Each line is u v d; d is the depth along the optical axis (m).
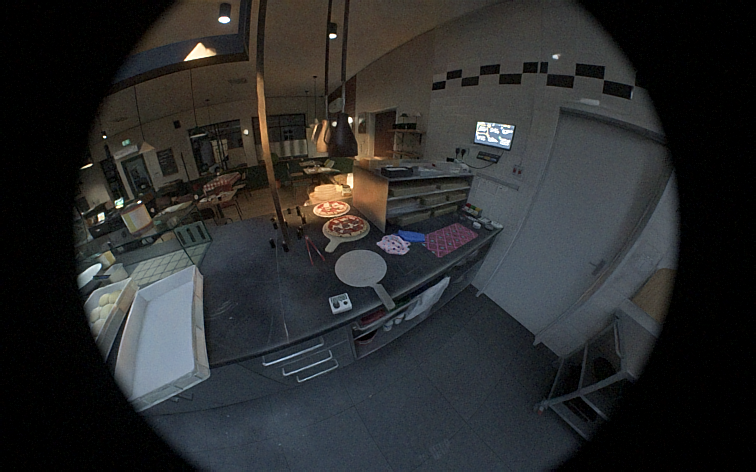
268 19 0.769
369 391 0.872
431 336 1.272
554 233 0.928
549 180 0.887
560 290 0.900
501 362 0.966
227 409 0.529
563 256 0.874
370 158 1.247
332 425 0.637
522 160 0.968
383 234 1.080
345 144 0.768
